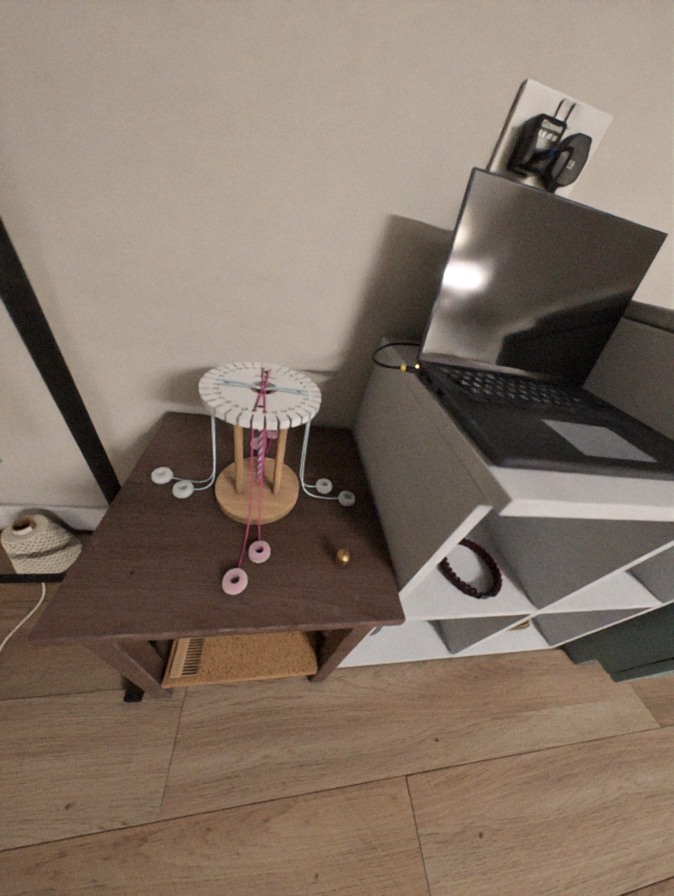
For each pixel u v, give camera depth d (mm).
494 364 423
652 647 660
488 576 569
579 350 435
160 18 288
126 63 304
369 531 442
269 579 353
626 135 384
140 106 324
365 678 692
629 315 416
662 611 649
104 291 442
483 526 677
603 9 313
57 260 410
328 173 378
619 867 541
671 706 783
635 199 434
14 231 384
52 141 335
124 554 341
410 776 579
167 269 431
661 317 380
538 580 538
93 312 460
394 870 488
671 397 363
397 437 435
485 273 363
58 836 450
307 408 319
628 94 358
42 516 689
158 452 482
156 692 552
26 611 660
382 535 460
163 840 466
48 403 559
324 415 651
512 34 318
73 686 581
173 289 450
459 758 614
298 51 310
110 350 503
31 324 257
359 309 501
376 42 312
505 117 361
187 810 493
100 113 325
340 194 394
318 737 596
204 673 521
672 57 342
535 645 821
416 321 526
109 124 331
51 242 396
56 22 283
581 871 528
